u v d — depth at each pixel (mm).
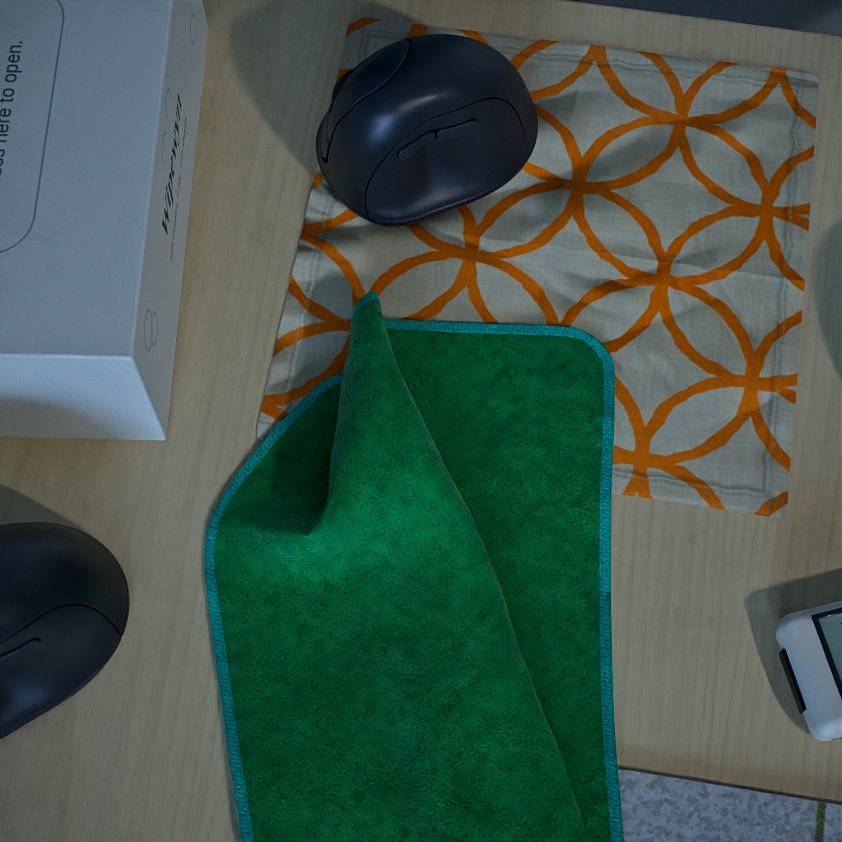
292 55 699
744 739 577
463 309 647
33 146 590
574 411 626
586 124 682
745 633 593
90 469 622
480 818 552
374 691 581
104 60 605
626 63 694
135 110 596
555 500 612
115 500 617
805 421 627
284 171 675
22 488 619
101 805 570
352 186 644
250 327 646
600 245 658
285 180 674
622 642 592
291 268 657
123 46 607
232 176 675
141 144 590
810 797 569
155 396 601
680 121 682
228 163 677
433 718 568
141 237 574
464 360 636
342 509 584
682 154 676
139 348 568
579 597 597
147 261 579
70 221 577
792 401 629
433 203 655
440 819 555
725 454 621
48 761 577
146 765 576
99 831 567
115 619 585
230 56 699
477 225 663
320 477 617
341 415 604
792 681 574
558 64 695
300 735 574
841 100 687
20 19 613
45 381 575
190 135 665
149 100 597
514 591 598
